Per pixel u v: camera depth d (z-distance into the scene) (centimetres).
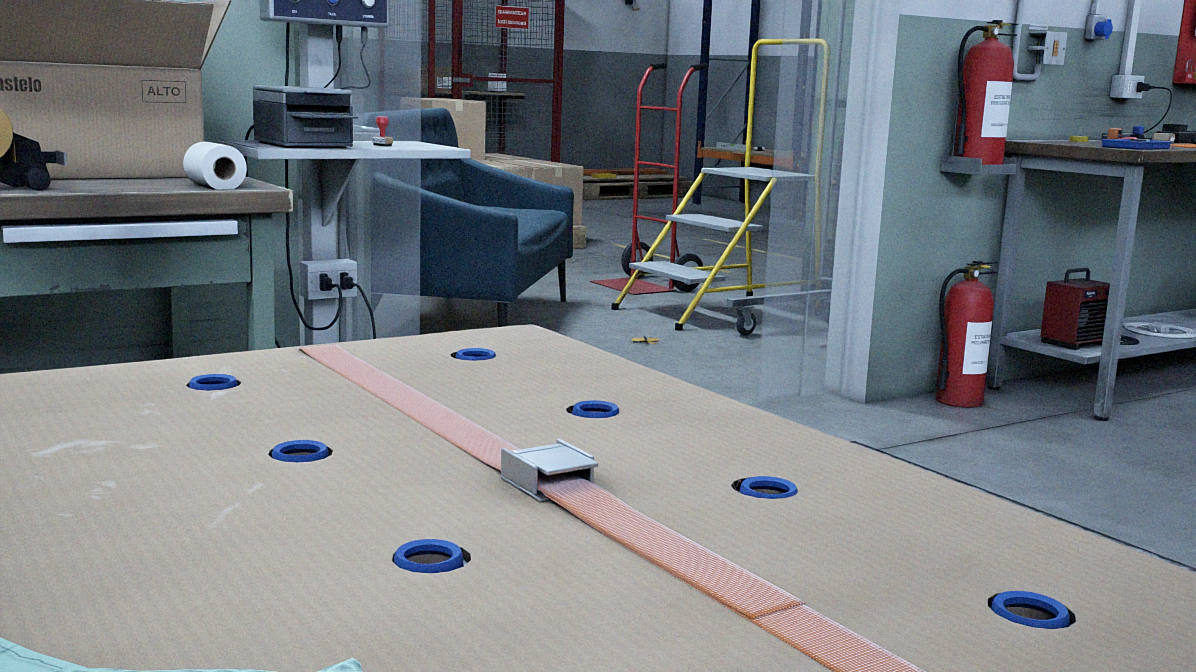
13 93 208.0
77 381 94.7
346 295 280.8
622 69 1134.8
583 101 1117.7
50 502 68.7
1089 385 449.2
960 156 401.9
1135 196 385.6
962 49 389.7
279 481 73.5
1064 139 442.7
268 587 58.7
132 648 52.3
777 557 64.4
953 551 66.4
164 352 276.0
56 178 214.5
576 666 51.8
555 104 986.7
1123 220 388.3
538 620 56.0
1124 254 389.0
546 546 64.9
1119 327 395.2
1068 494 326.4
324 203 277.3
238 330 284.5
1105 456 362.1
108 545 63.0
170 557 61.8
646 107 619.6
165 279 207.4
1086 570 64.7
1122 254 389.5
